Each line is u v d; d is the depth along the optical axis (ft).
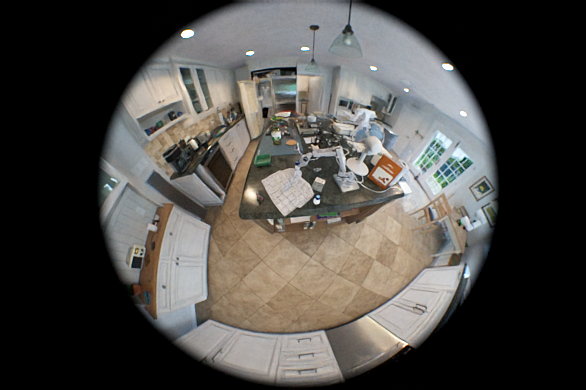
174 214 1.806
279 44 1.686
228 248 3.525
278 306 2.182
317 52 2.529
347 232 4.181
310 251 3.737
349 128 3.769
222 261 3.088
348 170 2.351
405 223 4.080
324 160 2.536
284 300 2.384
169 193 2.150
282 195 1.860
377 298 1.941
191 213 3.542
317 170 2.206
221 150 4.435
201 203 4.420
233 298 2.094
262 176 2.176
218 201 4.422
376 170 1.926
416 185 6.140
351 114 8.415
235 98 5.744
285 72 5.170
